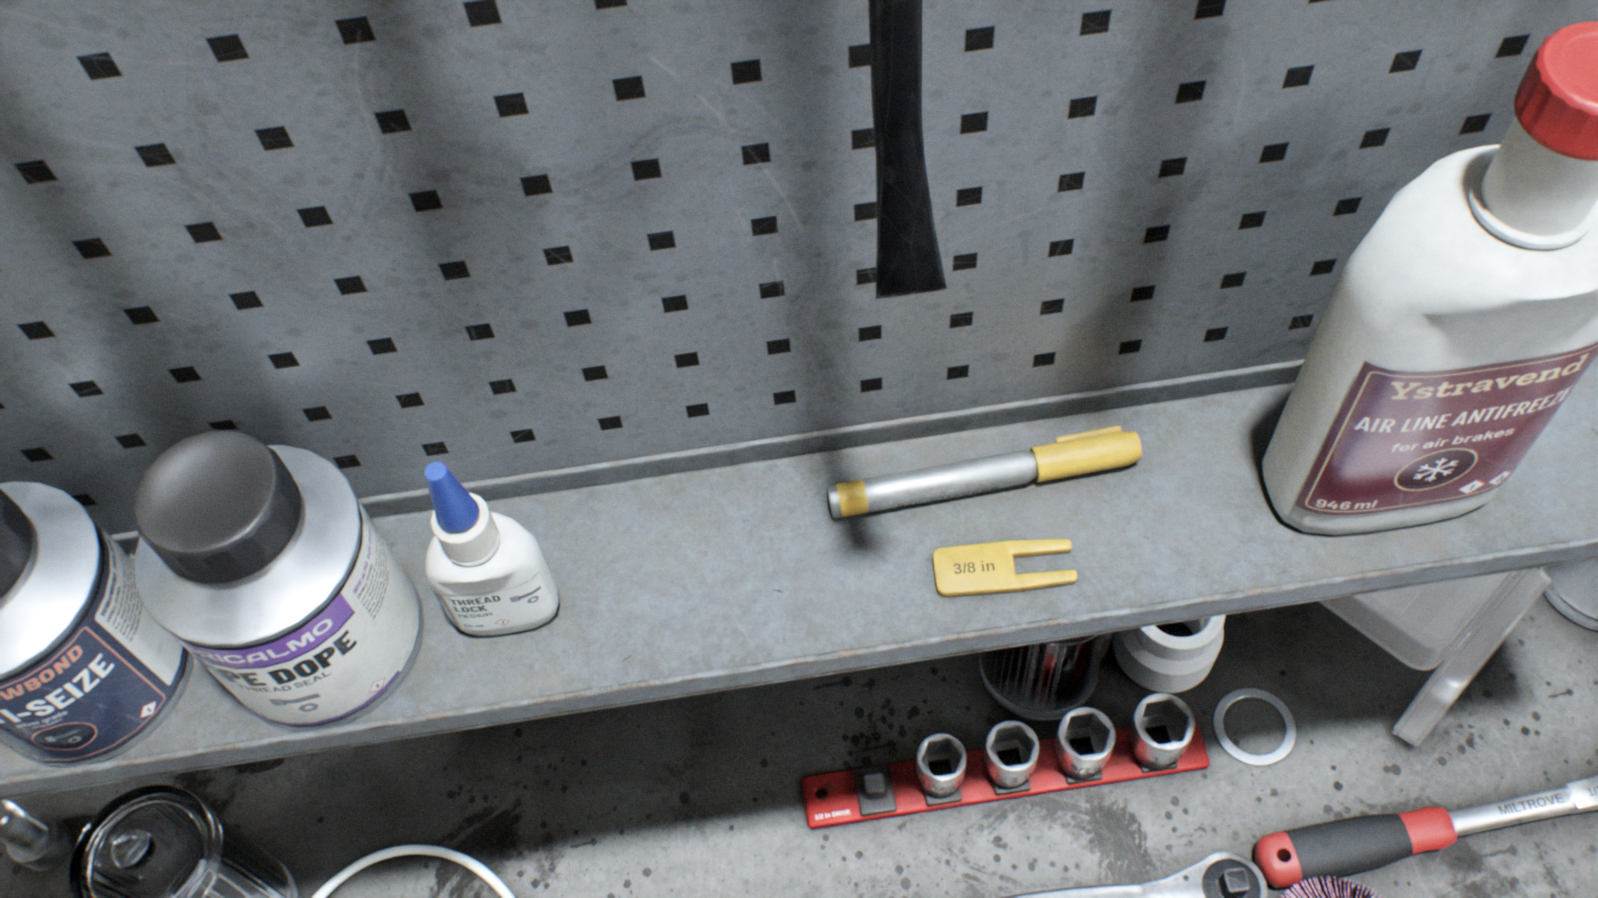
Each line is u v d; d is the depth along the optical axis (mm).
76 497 615
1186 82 496
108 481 609
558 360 580
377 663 590
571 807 879
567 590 632
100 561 553
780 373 609
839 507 633
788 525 643
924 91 482
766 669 593
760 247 539
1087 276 582
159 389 561
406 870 864
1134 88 495
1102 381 649
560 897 850
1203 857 841
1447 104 524
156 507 515
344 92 449
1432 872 829
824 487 652
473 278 531
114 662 568
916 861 850
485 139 473
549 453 637
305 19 423
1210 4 467
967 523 639
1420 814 830
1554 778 854
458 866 864
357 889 860
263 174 473
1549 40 436
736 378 608
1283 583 615
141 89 437
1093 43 474
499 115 465
